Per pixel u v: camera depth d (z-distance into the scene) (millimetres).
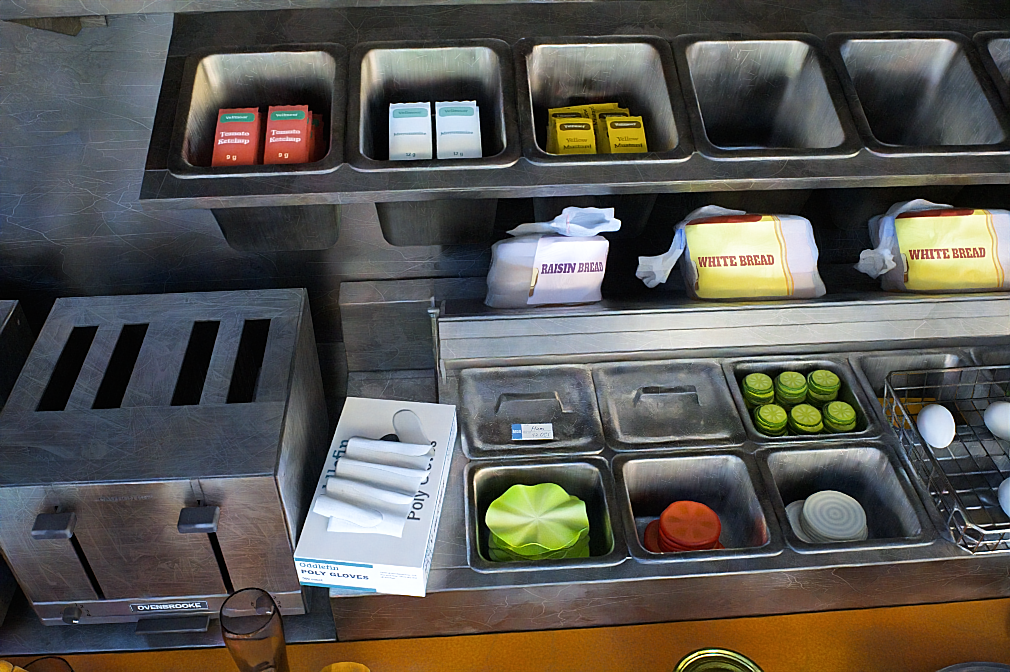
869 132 880
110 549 931
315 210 907
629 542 1018
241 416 938
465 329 807
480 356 832
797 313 823
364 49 923
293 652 1008
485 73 954
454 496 1071
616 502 1061
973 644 1016
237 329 1044
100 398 974
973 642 1018
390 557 944
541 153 854
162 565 953
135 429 923
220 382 977
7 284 1162
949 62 972
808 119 958
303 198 830
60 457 893
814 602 1038
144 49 980
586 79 973
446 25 957
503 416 1170
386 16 960
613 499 1065
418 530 971
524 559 1051
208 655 1004
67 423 928
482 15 965
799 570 996
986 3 1001
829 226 1194
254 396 1067
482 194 842
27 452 897
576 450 1121
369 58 925
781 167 857
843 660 1002
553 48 938
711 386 1214
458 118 899
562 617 1020
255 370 1097
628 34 950
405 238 960
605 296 1074
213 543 1079
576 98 993
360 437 1057
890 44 960
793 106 995
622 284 1192
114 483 869
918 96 1019
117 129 1037
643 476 1128
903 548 1015
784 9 984
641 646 1016
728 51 955
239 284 1188
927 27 971
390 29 944
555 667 997
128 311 1069
